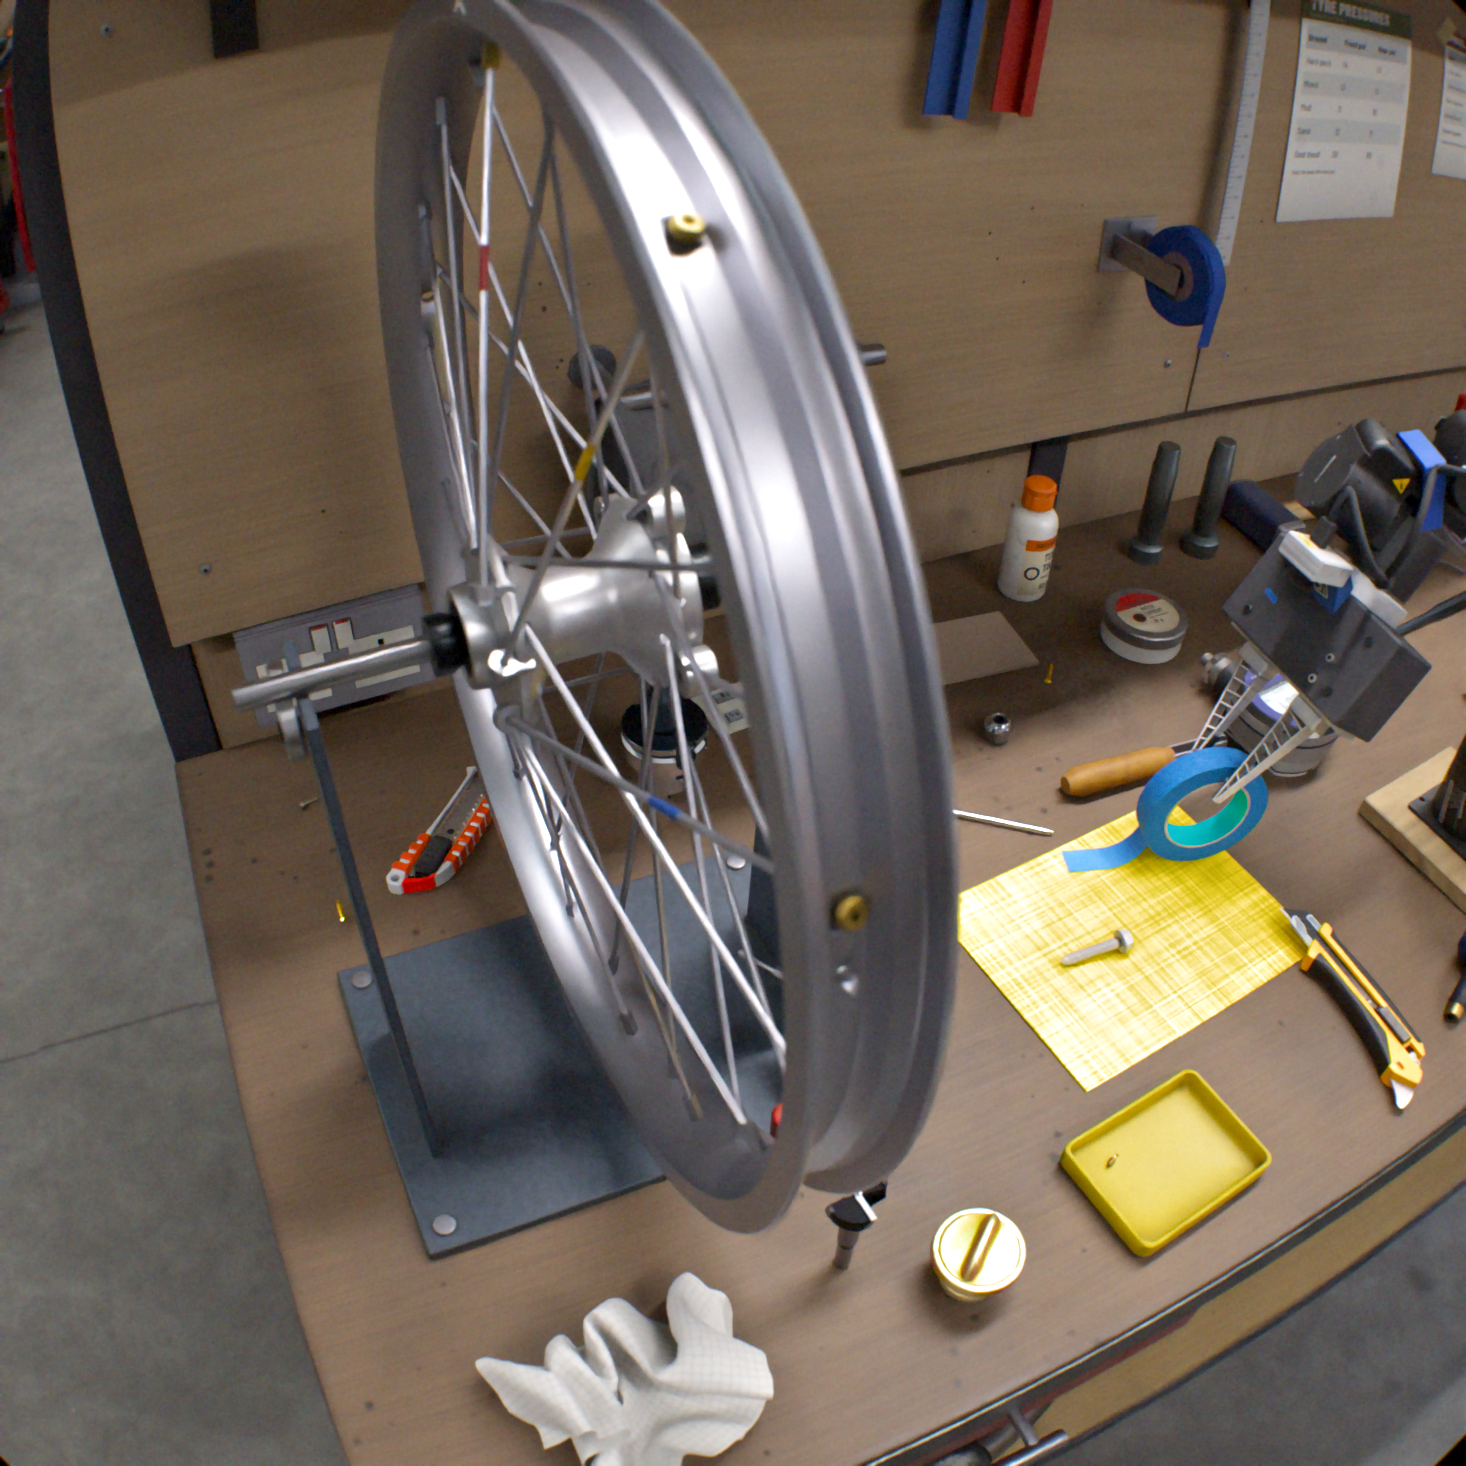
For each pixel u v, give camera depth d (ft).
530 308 2.796
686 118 1.145
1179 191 3.321
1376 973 2.732
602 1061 2.273
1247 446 4.345
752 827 3.079
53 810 6.881
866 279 3.114
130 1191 5.129
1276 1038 2.609
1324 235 3.657
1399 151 3.534
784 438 1.098
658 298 1.007
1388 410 4.582
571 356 2.919
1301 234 3.614
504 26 1.184
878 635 1.097
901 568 1.065
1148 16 2.896
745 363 1.099
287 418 2.709
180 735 3.238
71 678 7.770
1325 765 3.260
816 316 1.075
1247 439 4.321
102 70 2.029
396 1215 2.298
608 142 1.110
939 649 3.578
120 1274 4.809
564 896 2.532
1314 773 3.237
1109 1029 2.634
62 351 2.473
